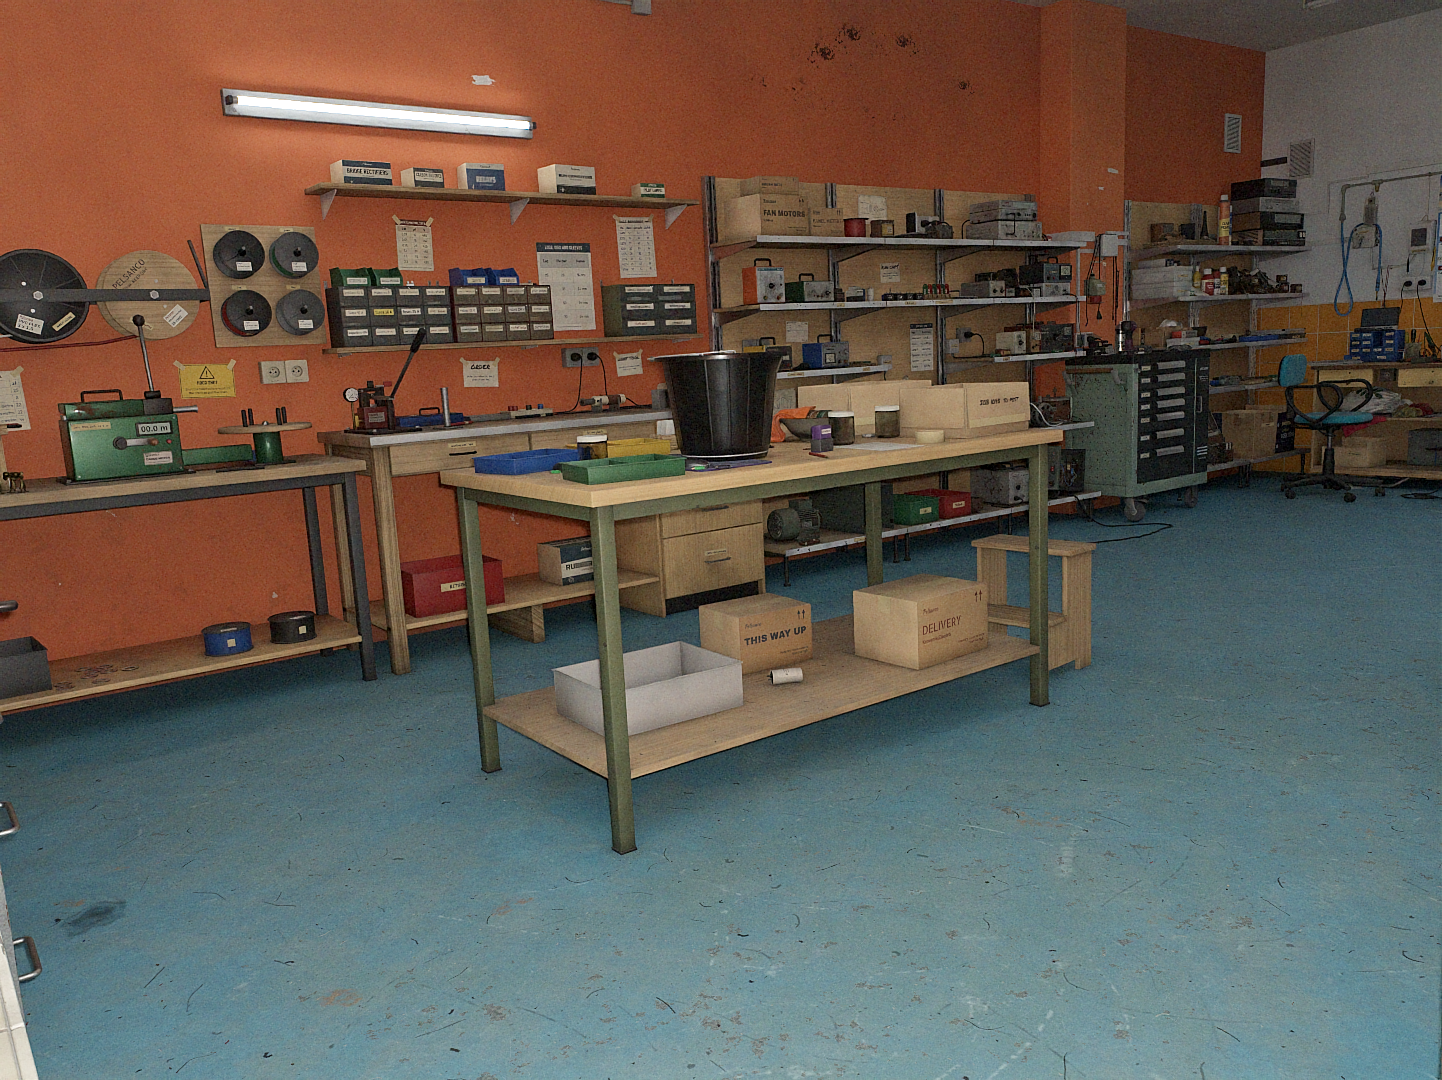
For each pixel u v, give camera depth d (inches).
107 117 155.83
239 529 171.36
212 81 163.02
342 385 178.26
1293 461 332.53
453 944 88.07
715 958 84.02
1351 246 312.23
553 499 100.48
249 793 121.93
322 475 156.02
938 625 129.55
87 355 157.24
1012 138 264.59
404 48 178.69
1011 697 140.63
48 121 151.90
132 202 158.59
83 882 102.68
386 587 163.20
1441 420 280.94
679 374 111.47
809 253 230.20
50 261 147.32
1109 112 271.05
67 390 156.26
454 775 123.90
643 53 204.12
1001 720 132.45
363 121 174.60
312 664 173.70
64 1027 79.97
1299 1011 74.34
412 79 179.92
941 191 249.88
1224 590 191.17
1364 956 80.35
